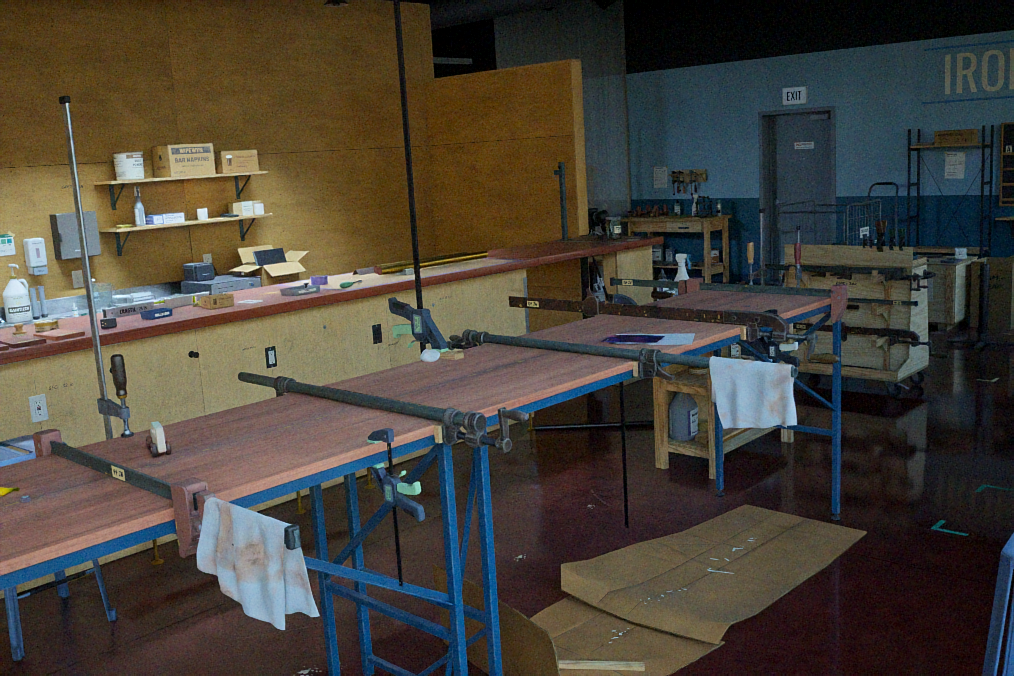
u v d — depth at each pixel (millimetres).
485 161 8508
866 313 6936
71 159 2654
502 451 2529
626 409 6853
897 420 6186
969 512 4620
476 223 8711
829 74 11482
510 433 6435
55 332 4430
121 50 6808
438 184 8950
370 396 2873
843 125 11478
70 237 6548
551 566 4321
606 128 13776
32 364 4306
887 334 6762
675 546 4410
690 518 4778
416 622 2932
